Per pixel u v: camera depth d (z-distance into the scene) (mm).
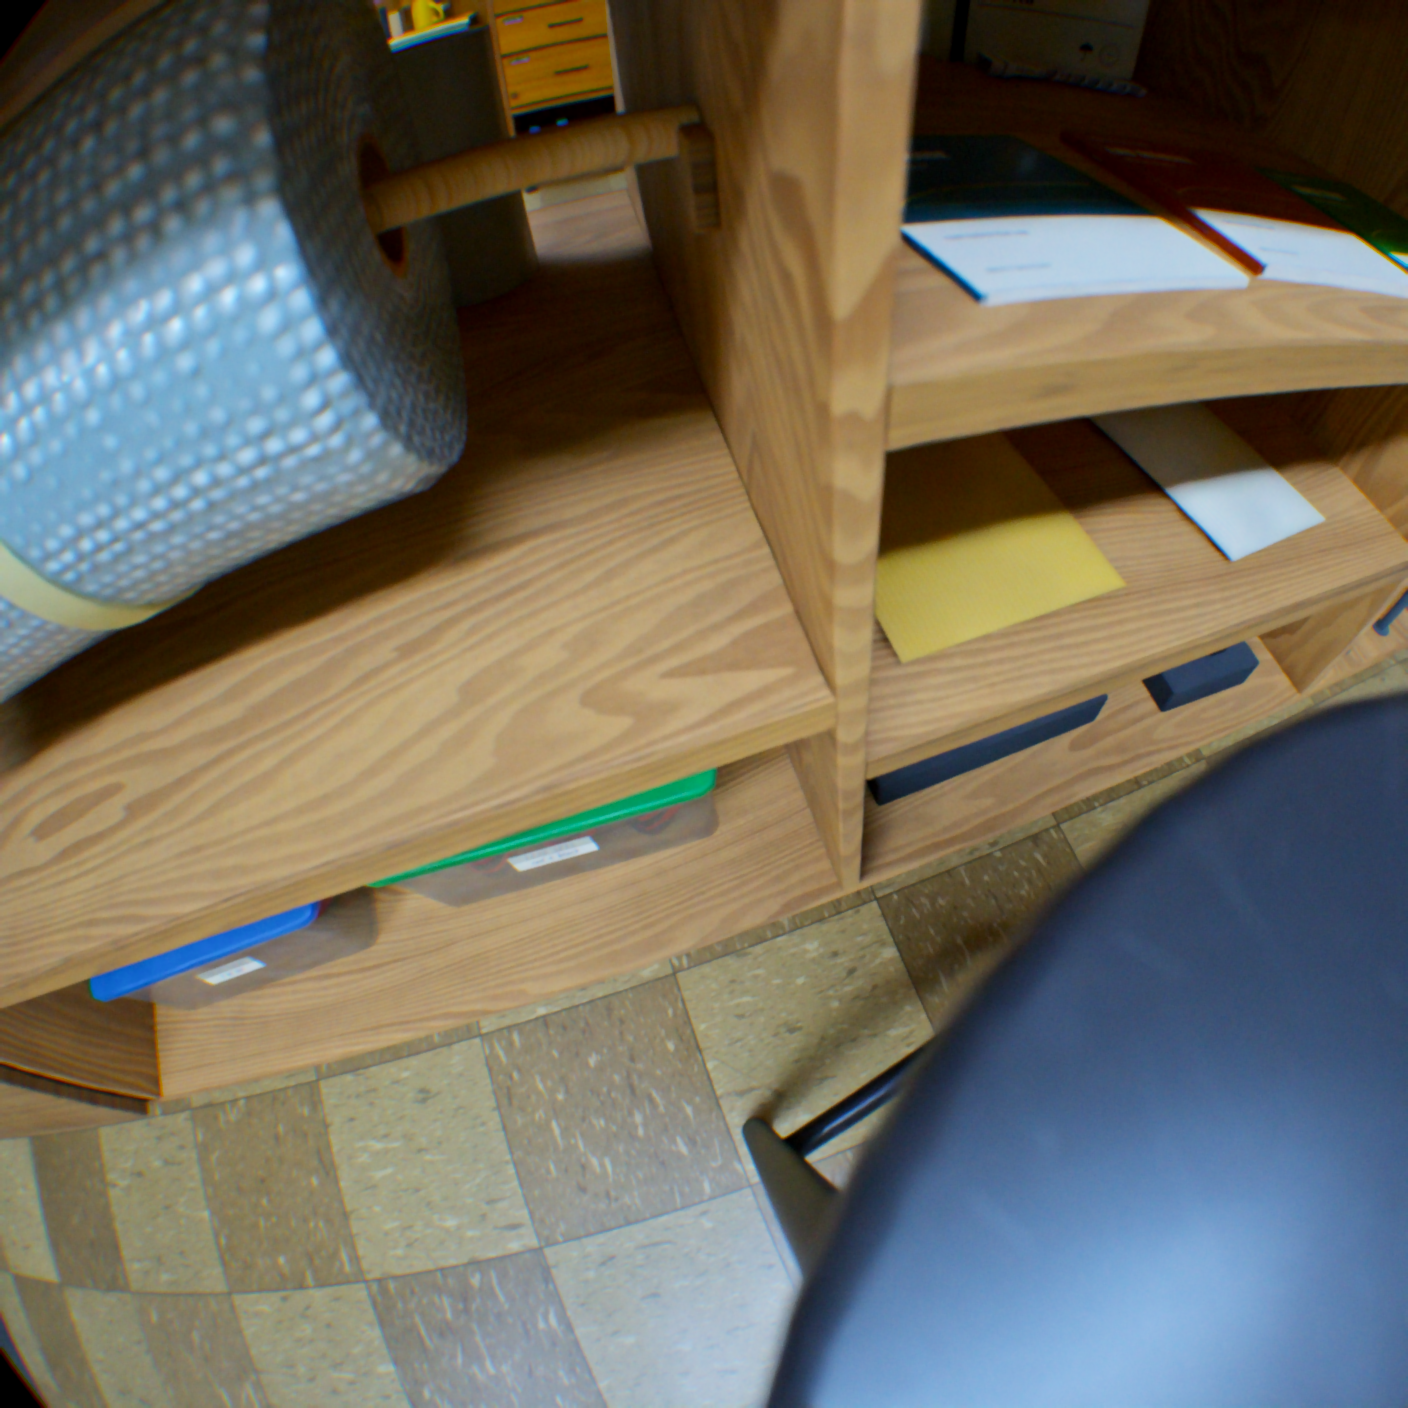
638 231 611
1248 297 266
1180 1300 72
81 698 281
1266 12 437
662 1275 514
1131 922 100
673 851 623
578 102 1784
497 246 496
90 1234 333
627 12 356
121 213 86
